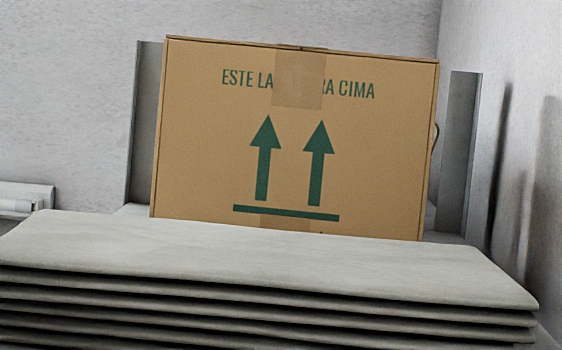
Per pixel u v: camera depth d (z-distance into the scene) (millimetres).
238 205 1178
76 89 2555
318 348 788
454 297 784
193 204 1181
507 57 1606
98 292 788
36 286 788
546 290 1223
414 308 787
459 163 1599
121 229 925
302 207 1173
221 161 1175
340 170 1168
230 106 1170
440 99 2364
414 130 1159
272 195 1174
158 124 1176
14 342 795
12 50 2551
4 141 2568
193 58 1169
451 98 1591
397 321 790
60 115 2561
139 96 1600
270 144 1170
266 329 785
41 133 2565
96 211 2577
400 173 1164
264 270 799
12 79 2556
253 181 1175
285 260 849
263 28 2535
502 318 786
